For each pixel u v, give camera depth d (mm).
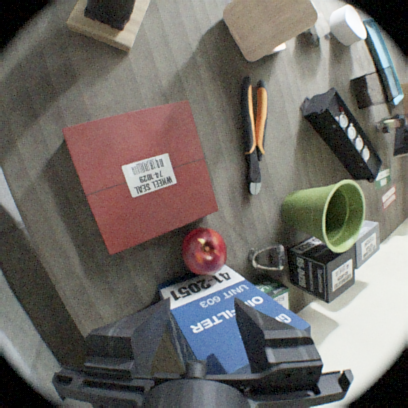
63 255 278
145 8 270
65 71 256
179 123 284
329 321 435
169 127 279
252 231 400
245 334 153
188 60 319
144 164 271
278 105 396
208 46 329
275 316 228
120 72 283
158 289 333
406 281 448
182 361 284
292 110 411
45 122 254
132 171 266
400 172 625
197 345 206
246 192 386
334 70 453
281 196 420
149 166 273
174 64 311
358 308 438
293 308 470
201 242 295
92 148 245
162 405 82
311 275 393
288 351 110
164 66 306
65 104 261
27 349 291
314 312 472
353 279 395
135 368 120
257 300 261
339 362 342
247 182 373
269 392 108
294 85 407
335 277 367
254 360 133
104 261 301
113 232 264
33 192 257
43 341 359
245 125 355
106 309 307
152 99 305
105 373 113
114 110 286
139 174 269
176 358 363
